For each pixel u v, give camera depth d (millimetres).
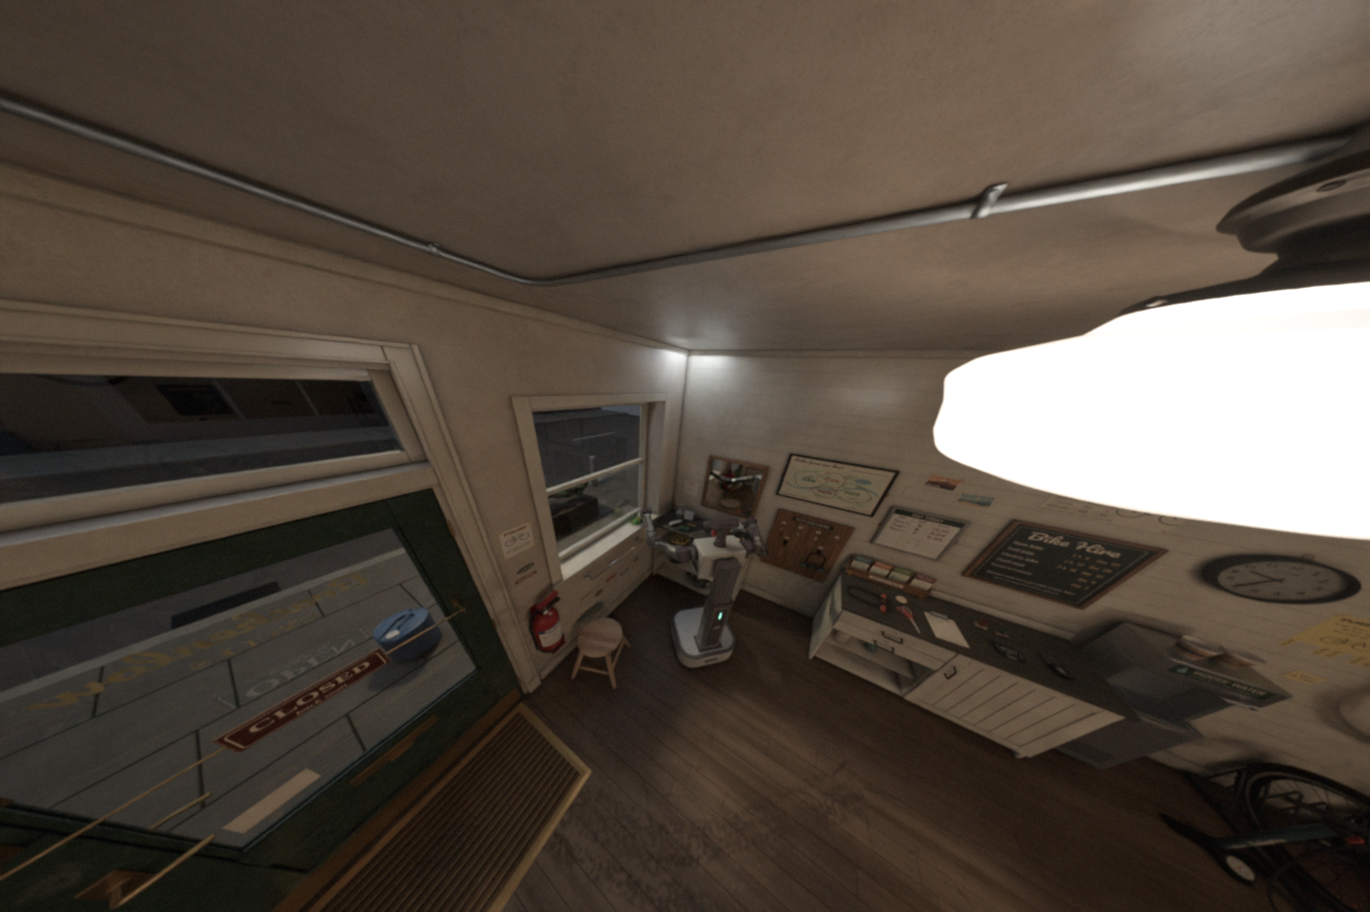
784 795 1364
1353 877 1219
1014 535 1494
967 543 1628
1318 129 218
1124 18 162
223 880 794
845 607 1695
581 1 169
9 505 471
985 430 333
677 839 1214
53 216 391
